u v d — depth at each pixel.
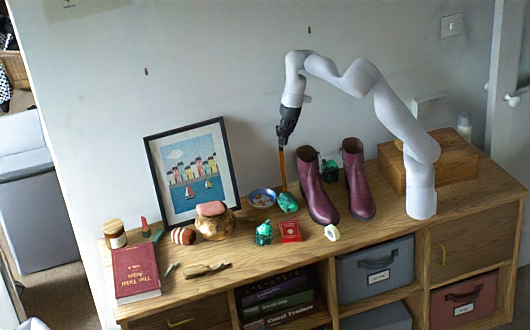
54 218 3.472
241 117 2.568
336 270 2.513
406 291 2.615
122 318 2.257
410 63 2.671
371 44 2.581
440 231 2.506
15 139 3.328
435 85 2.754
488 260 2.650
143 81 2.387
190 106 2.485
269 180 2.740
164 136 2.492
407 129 2.226
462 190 2.567
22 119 3.352
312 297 2.534
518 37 2.590
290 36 2.469
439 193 2.569
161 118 2.474
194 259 2.441
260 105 2.567
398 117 2.188
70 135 2.403
